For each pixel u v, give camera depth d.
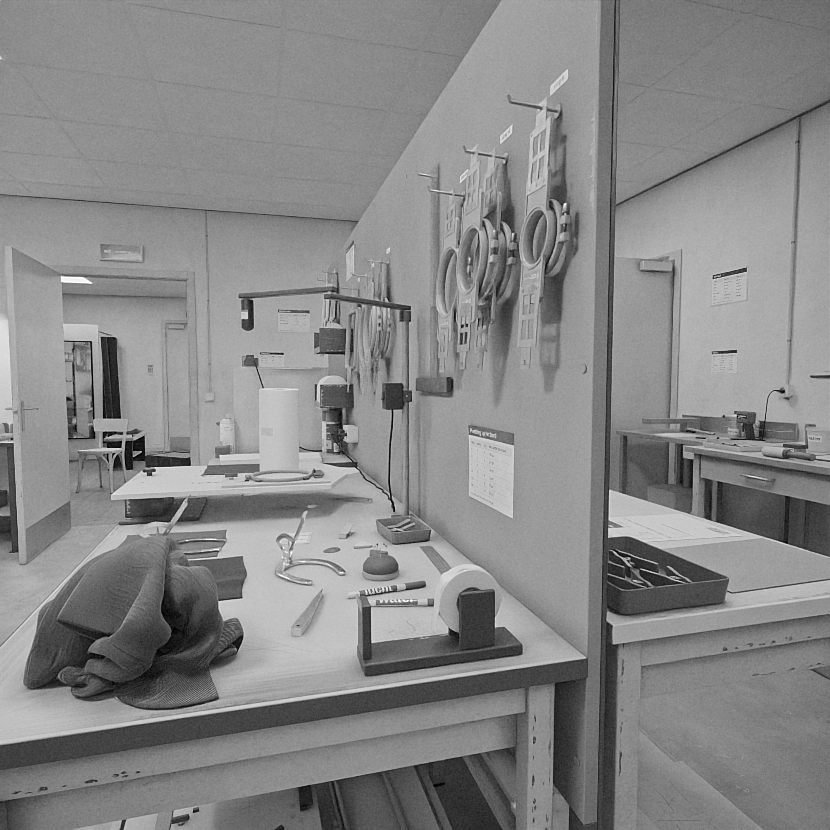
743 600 0.877
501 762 1.411
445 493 1.354
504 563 1.035
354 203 4.755
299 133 3.411
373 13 2.299
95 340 8.819
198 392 5.030
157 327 10.049
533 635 0.846
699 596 0.845
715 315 3.813
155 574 0.709
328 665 0.757
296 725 0.716
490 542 1.096
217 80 2.810
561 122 0.818
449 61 2.644
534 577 0.924
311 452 2.864
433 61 2.644
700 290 3.938
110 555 0.745
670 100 3.010
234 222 5.021
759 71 2.729
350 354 2.664
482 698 0.783
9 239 4.576
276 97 2.975
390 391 1.489
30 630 0.864
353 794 1.301
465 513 1.225
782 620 0.918
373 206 2.098
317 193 4.501
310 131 3.383
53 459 4.426
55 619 0.689
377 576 1.073
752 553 1.106
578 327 0.785
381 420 2.031
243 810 1.211
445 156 1.310
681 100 3.010
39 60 2.635
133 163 3.878
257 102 3.032
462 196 1.198
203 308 4.998
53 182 4.251
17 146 3.599
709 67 2.694
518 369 0.966
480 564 1.148
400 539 1.315
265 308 5.137
